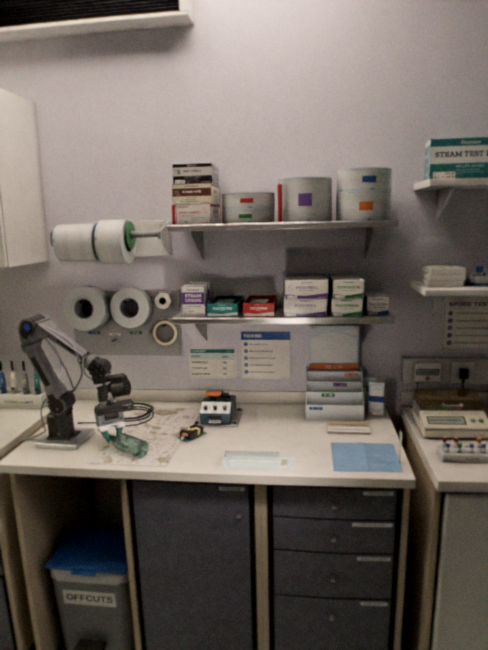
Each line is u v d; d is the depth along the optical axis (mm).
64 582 1807
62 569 1787
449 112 1805
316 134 1872
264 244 1976
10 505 1763
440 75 1783
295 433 1788
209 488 1594
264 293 2015
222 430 1829
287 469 1526
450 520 1473
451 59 1768
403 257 1927
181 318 1830
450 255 1906
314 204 1722
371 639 1644
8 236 1789
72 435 1756
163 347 2093
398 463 1545
